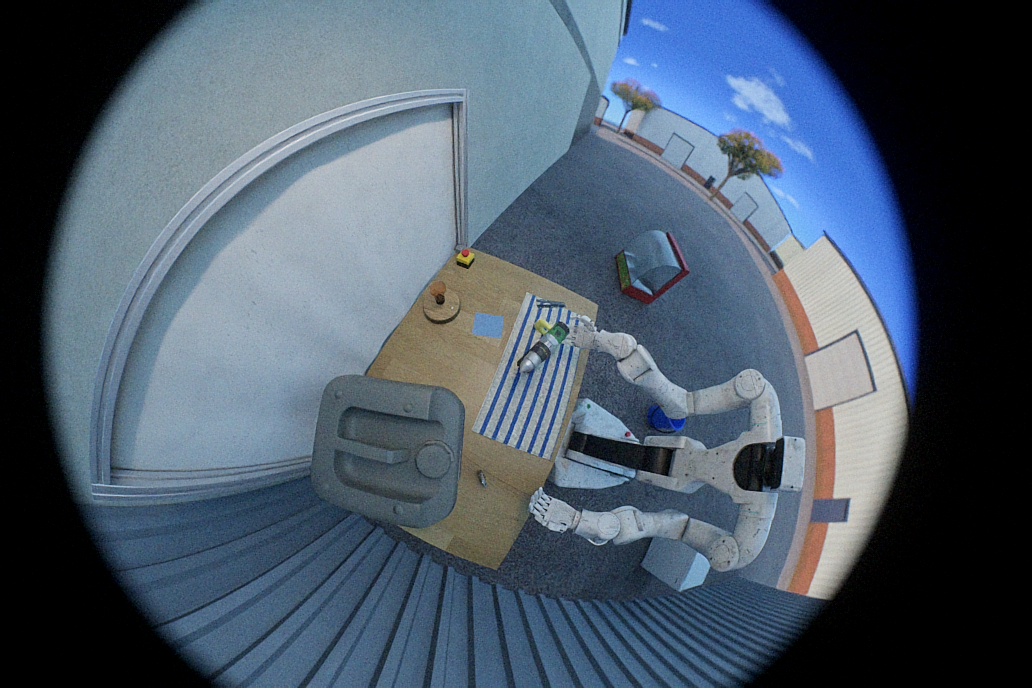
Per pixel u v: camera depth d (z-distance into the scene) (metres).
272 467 0.304
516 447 0.607
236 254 0.160
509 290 0.880
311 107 0.235
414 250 0.665
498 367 0.725
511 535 0.472
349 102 0.313
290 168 0.173
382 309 0.639
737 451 0.200
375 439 0.341
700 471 0.287
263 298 0.239
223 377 0.183
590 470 0.837
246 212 0.149
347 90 0.274
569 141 3.937
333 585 0.316
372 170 0.332
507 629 0.363
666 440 0.479
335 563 0.451
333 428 0.300
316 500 0.780
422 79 0.426
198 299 0.118
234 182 0.094
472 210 1.582
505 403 0.671
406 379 0.690
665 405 0.450
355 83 0.272
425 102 0.270
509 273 0.923
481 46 0.422
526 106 1.191
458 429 0.374
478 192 1.488
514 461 0.589
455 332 0.779
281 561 0.264
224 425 0.185
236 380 0.212
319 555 0.435
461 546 0.448
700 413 0.372
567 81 1.458
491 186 1.633
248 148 0.170
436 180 0.549
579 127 4.255
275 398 0.321
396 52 0.256
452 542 0.453
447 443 0.354
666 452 0.475
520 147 1.653
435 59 0.372
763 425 0.153
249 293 0.208
